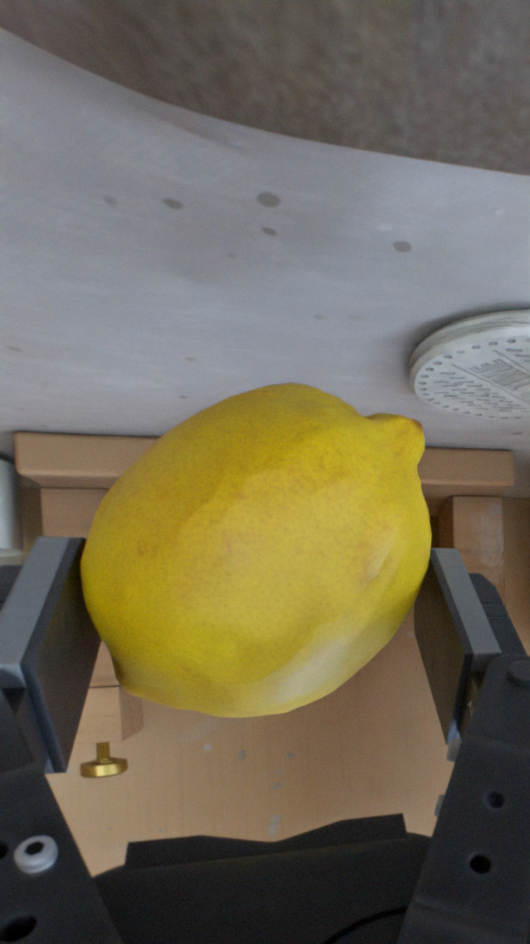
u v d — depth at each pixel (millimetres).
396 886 74
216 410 107
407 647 344
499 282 133
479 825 75
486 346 149
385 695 342
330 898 71
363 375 178
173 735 316
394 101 84
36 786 68
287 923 68
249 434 102
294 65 80
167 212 108
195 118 90
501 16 75
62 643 102
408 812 346
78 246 117
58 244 117
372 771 341
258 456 100
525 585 361
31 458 213
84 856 307
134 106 90
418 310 144
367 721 340
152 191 103
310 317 145
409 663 345
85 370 168
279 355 164
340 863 75
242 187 102
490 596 132
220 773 322
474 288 135
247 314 142
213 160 97
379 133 89
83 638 114
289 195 104
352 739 338
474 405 189
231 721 323
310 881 72
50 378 173
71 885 61
